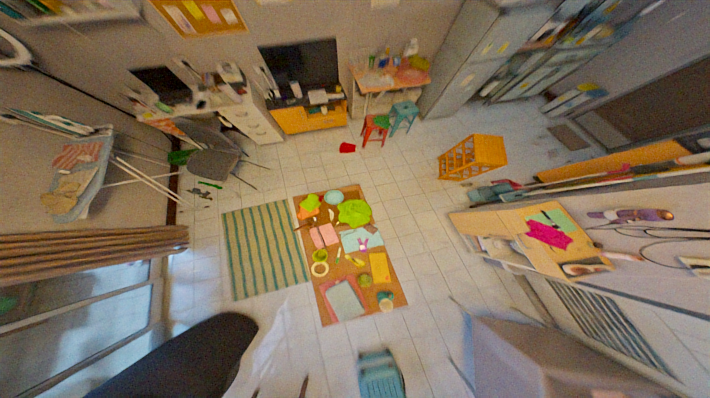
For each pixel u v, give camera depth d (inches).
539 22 45.92
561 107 82.17
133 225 54.06
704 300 26.67
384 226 66.34
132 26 40.95
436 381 48.98
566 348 36.08
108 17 38.67
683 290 28.17
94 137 44.54
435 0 48.56
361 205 40.50
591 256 35.33
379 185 73.20
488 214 47.14
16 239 31.72
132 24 40.61
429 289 57.98
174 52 47.97
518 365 32.55
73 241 37.85
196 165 56.39
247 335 47.36
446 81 65.46
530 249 38.95
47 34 39.34
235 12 42.08
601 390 29.01
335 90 65.49
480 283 58.66
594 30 58.69
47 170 41.34
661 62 61.18
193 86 56.29
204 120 65.26
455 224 63.48
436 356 51.14
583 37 61.34
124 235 46.20
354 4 45.62
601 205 33.89
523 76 72.84
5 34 34.57
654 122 66.25
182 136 59.45
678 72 59.04
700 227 25.03
